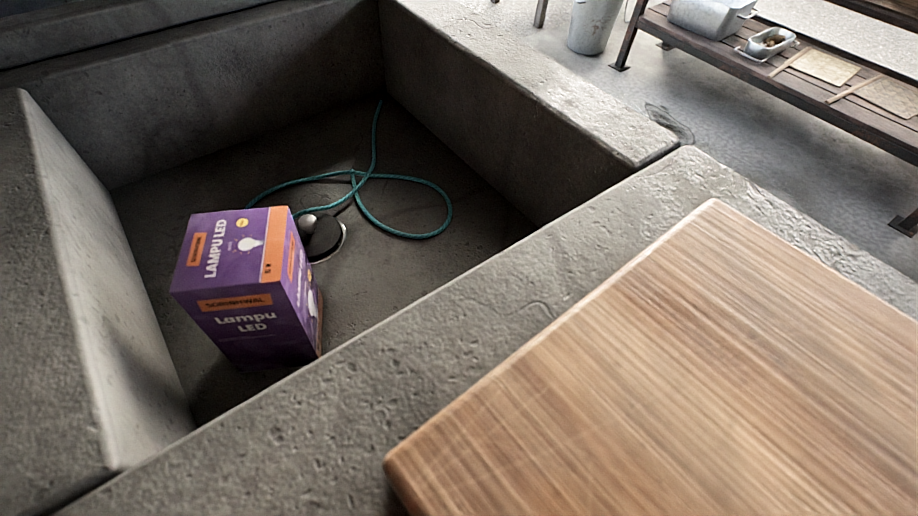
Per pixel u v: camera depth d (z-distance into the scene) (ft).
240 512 0.663
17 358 0.807
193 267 0.969
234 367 1.288
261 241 1.016
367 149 1.899
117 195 1.708
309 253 1.515
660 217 1.046
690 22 5.770
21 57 1.380
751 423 0.650
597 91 1.370
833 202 5.030
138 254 1.535
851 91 4.958
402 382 0.790
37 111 1.356
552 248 0.984
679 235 0.873
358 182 1.772
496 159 1.658
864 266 0.966
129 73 1.507
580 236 1.006
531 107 1.370
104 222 1.406
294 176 1.788
